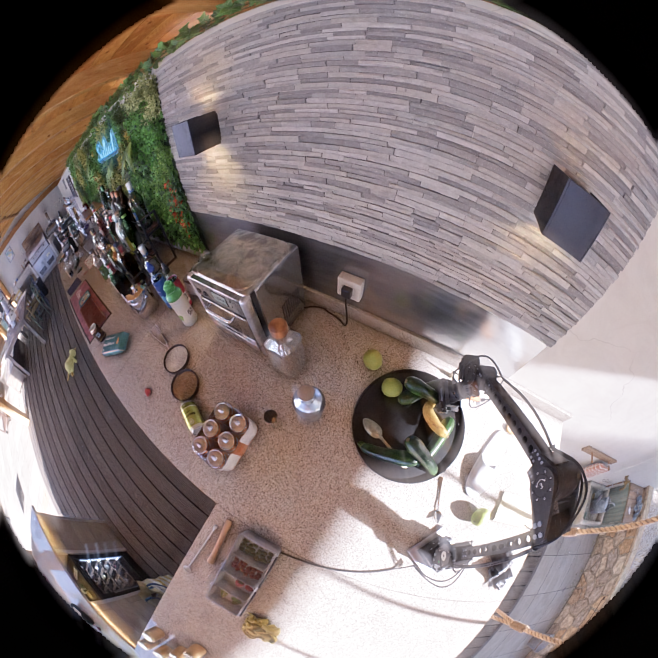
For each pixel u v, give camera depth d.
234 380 0.857
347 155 0.459
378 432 0.759
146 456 1.440
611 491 0.827
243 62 0.275
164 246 1.302
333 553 0.564
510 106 0.196
